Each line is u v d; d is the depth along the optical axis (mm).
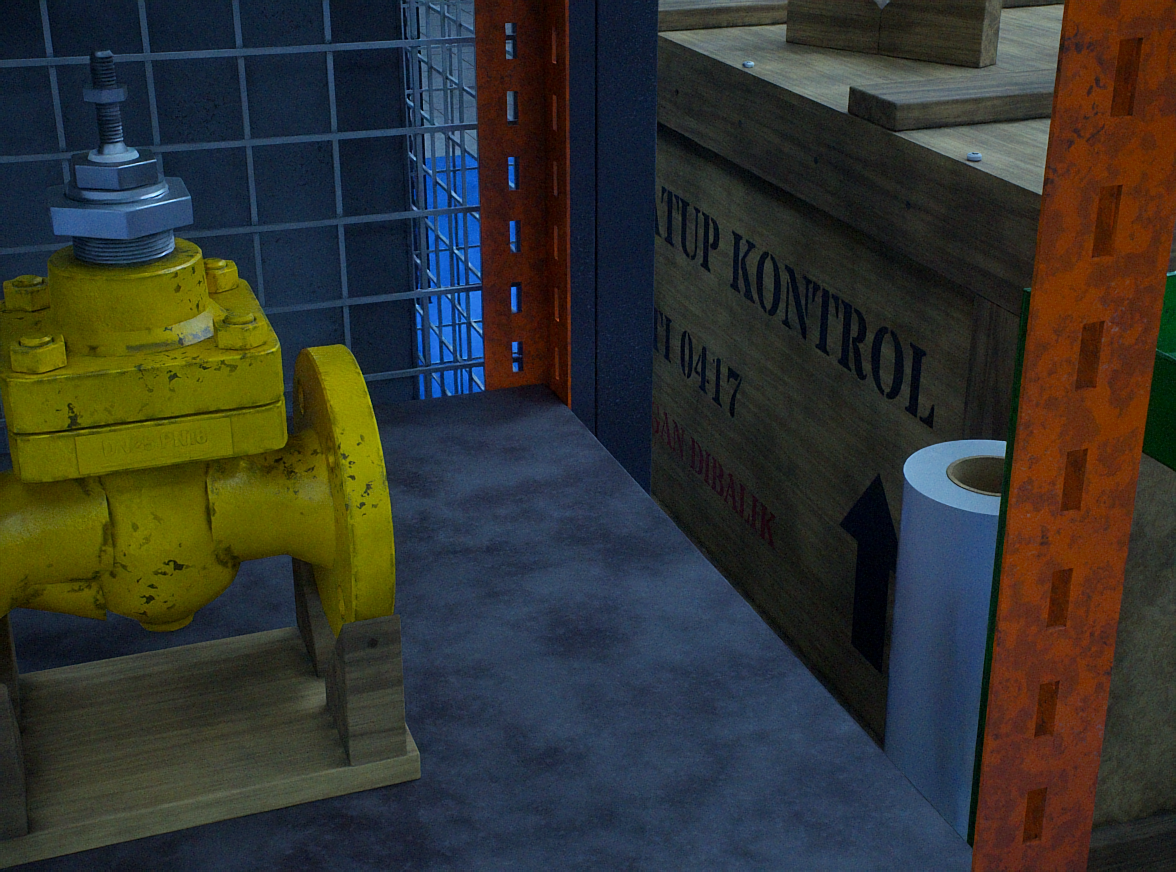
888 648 1292
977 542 889
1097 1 416
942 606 914
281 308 973
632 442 1070
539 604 754
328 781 614
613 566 789
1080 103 425
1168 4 424
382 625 598
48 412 538
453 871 577
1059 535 477
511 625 737
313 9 969
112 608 599
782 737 654
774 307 1407
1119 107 463
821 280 1318
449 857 585
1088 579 487
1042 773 509
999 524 777
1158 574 1150
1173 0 424
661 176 1616
